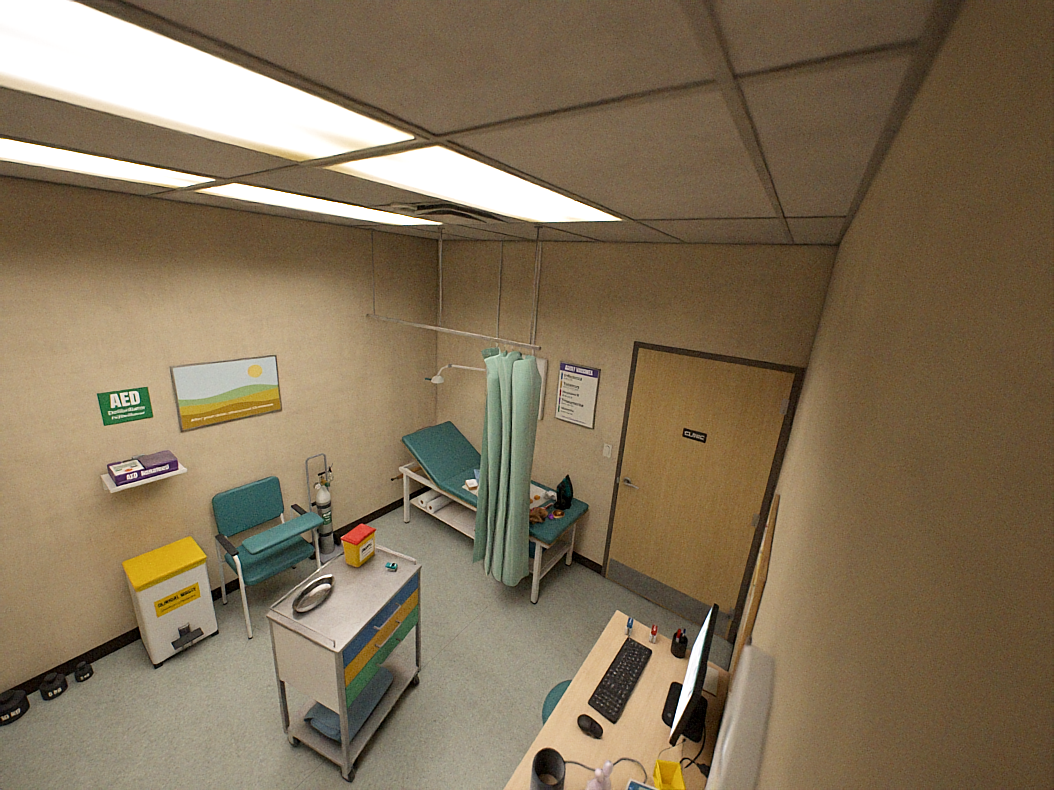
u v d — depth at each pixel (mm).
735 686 646
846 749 196
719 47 477
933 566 155
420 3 447
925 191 338
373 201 1878
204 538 2841
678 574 3092
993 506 125
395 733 2219
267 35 532
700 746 1608
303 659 1855
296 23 501
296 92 696
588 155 952
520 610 3103
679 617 3142
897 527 205
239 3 468
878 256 527
